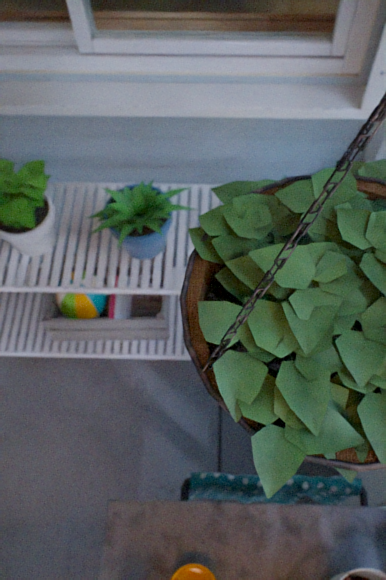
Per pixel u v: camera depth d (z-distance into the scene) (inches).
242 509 33.47
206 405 72.57
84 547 65.08
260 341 16.77
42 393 73.54
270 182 21.65
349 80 50.09
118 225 48.27
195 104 49.52
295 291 17.34
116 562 32.25
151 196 48.85
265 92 50.09
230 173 61.71
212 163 60.16
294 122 54.61
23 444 70.55
